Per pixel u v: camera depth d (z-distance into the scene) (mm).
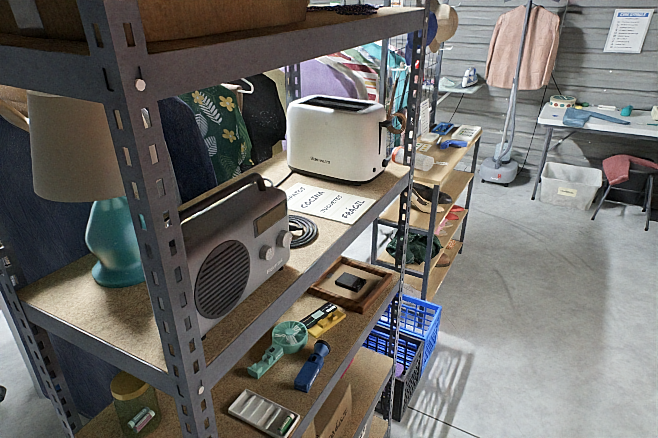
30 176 958
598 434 1927
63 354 1295
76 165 654
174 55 461
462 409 2028
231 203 732
